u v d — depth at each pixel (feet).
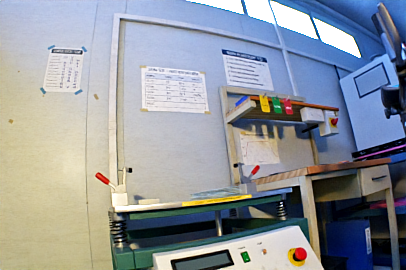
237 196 2.447
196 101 4.861
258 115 4.831
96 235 3.515
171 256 1.746
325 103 6.640
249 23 6.229
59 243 3.250
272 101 4.043
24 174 3.290
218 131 4.888
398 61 1.087
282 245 2.070
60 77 3.896
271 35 6.467
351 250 3.951
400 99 1.449
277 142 5.240
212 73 5.221
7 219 3.006
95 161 3.815
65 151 3.653
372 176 3.458
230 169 4.607
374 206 4.663
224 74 5.348
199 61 5.173
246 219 3.474
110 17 4.602
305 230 2.490
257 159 4.897
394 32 1.050
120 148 4.038
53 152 3.568
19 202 3.153
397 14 8.820
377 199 5.769
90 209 3.587
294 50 6.569
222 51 5.502
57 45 4.006
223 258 1.832
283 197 2.829
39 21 3.955
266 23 6.548
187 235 4.094
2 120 3.316
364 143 6.236
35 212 3.221
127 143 4.109
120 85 4.323
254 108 4.411
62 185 3.503
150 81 4.576
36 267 2.999
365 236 3.733
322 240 5.285
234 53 5.638
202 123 4.791
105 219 3.639
